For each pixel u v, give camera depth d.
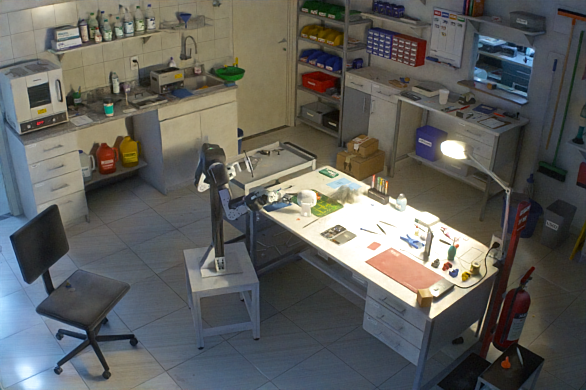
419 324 2.821
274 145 4.313
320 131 6.712
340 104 6.111
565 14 4.248
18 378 3.278
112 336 3.502
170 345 3.611
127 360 3.475
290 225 3.388
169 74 5.026
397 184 5.597
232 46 5.820
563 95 4.544
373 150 5.707
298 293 4.110
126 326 3.749
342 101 6.077
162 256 4.468
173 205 5.161
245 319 3.854
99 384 3.287
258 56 6.176
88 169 5.028
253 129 6.544
